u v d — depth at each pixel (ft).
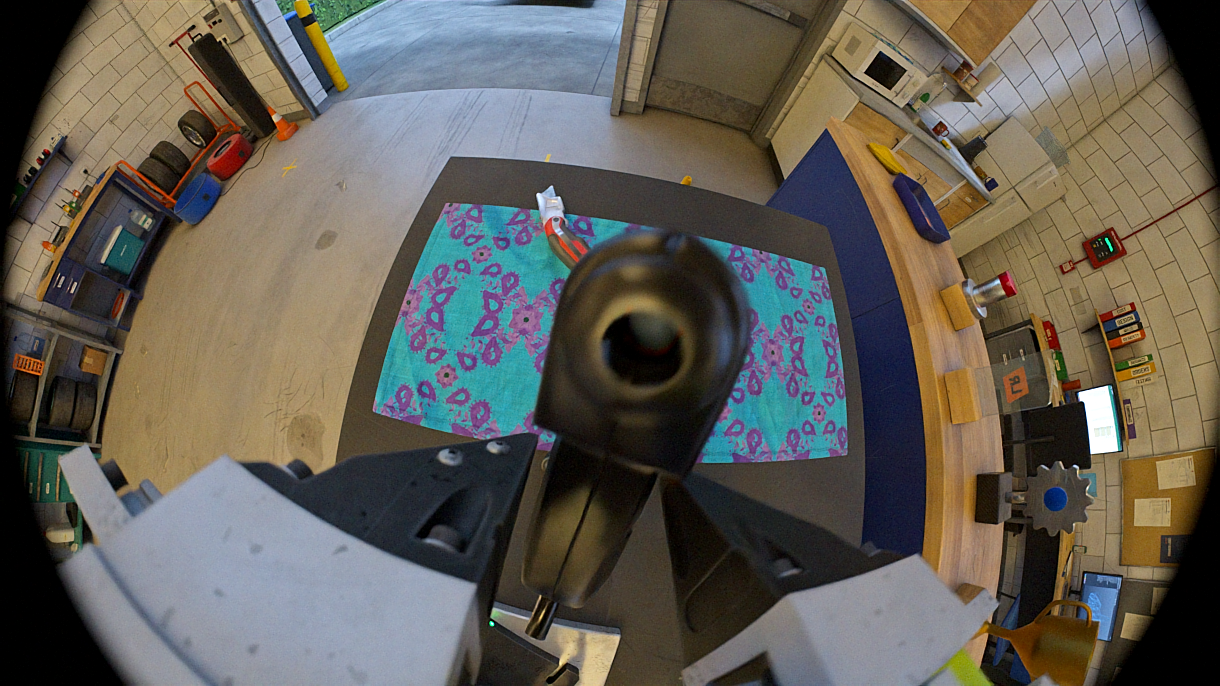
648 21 4.079
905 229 1.554
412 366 0.817
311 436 2.850
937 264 1.507
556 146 5.416
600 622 0.611
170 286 2.748
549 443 0.802
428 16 8.890
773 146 6.142
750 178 5.904
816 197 2.388
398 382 0.791
